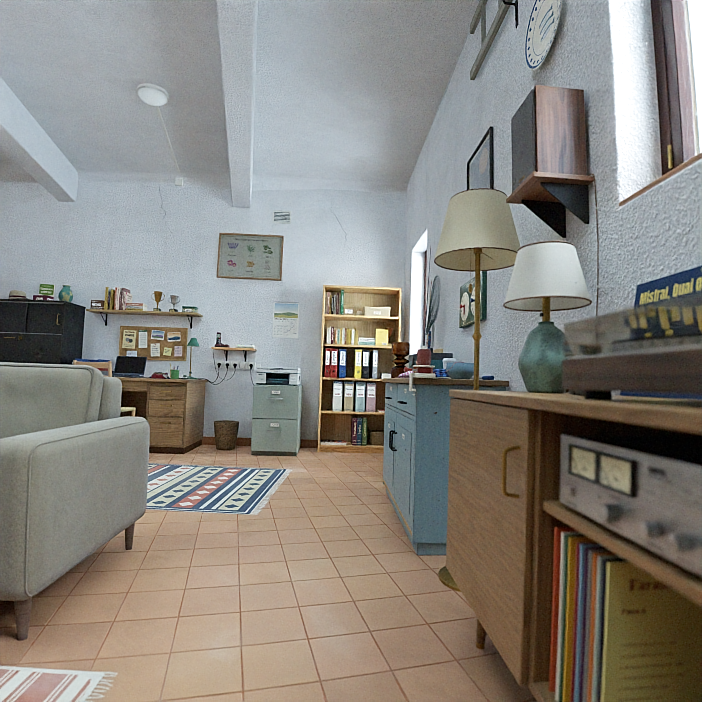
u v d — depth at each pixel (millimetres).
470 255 2009
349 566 1865
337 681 1128
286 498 2904
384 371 5175
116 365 4744
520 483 883
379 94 3594
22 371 1800
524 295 1256
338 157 4676
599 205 1394
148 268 5118
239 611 1466
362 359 4890
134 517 1856
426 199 4148
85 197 5124
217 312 5133
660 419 502
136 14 2781
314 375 5152
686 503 505
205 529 2251
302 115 3924
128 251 5116
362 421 4885
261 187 5239
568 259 1244
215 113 3913
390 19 2804
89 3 2681
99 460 1554
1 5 2666
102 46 3069
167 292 5114
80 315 4943
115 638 1267
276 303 5171
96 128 4164
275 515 2533
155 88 3520
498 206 1723
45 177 4452
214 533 2203
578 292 1218
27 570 1185
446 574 1762
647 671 644
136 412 4918
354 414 5128
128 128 4166
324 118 3962
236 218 5208
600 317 1378
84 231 5101
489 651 1274
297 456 4491
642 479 583
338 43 3034
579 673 713
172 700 1030
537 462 851
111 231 5118
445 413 2039
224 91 3053
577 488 740
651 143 1317
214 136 4304
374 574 1796
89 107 3819
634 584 651
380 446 4830
